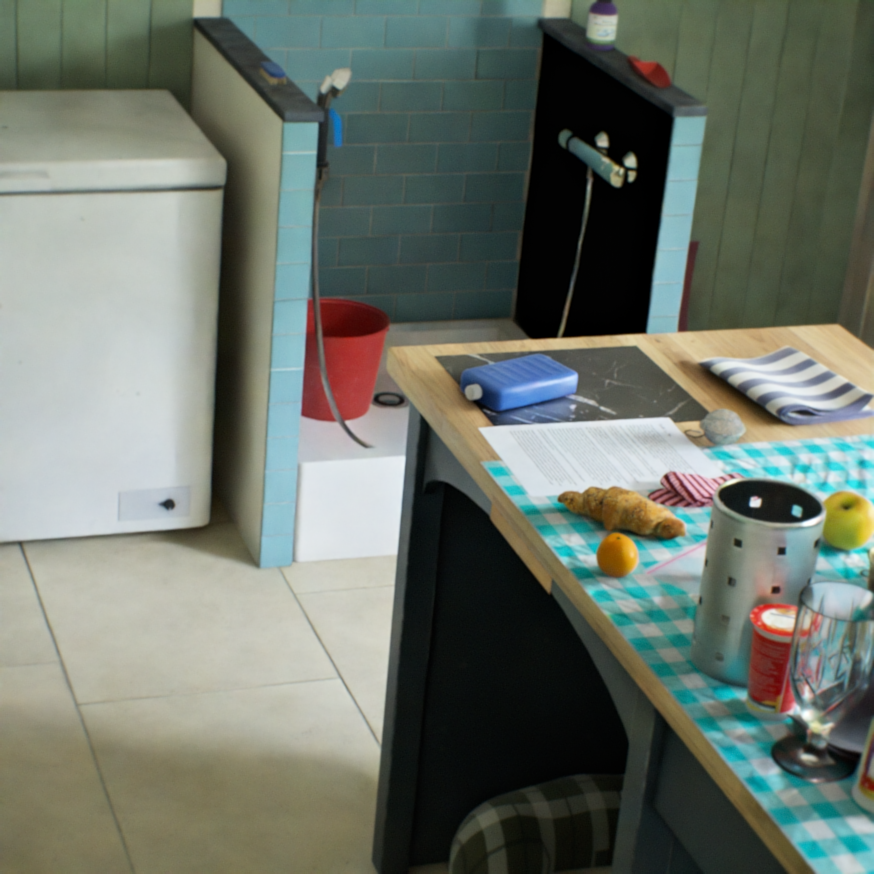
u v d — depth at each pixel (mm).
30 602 4195
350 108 4827
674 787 2395
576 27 4822
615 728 3502
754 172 5233
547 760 3484
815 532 2240
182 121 4347
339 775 3719
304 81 4767
